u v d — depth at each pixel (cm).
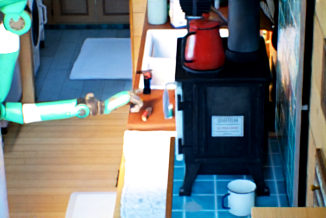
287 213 191.3
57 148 599.6
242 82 285.3
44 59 745.7
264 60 296.8
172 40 524.8
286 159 299.5
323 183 226.6
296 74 267.5
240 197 283.6
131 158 389.3
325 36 233.7
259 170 297.6
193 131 292.9
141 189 365.2
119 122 634.5
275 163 318.5
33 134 619.4
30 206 532.3
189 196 298.5
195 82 285.8
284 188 302.4
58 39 788.6
